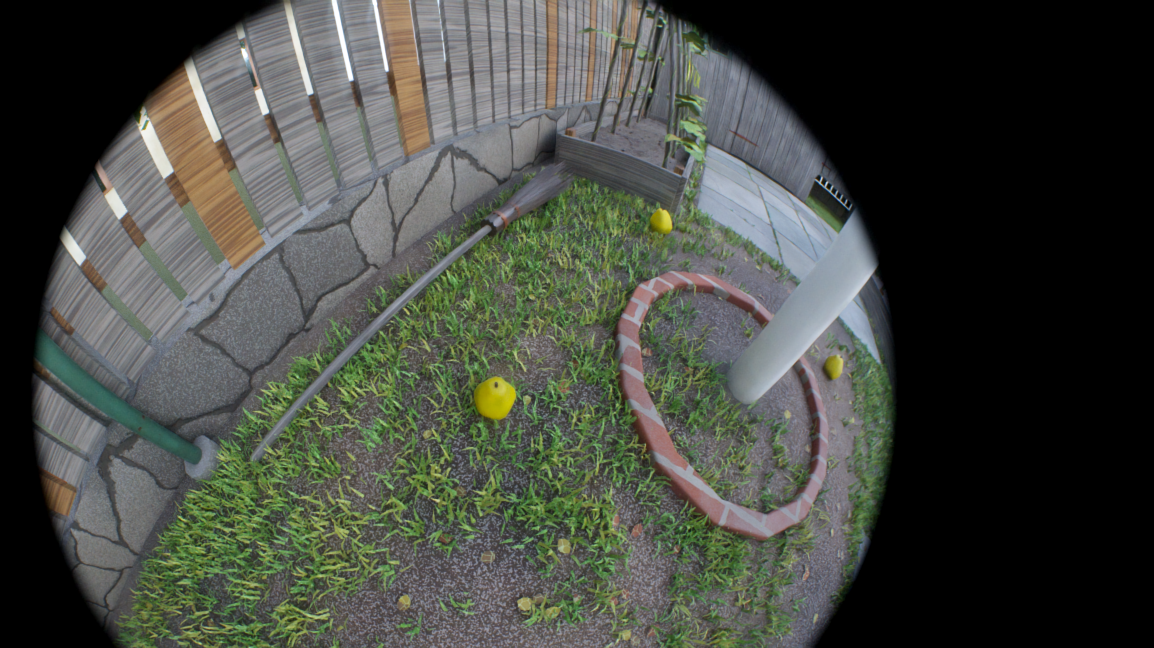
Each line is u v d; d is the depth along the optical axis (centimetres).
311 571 52.2
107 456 38.4
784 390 61.9
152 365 46.4
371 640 45.4
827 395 58.4
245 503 57.7
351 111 51.2
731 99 132.9
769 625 33.2
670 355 70.4
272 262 61.2
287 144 45.8
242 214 48.1
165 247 36.9
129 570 46.6
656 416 59.4
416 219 92.6
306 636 45.2
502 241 92.7
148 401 46.7
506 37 61.2
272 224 55.7
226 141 34.5
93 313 27.6
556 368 70.8
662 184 97.0
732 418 60.2
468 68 63.3
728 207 114.3
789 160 131.9
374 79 48.2
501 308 80.6
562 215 102.3
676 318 76.1
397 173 74.9
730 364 67.7
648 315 77.0
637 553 49.8
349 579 50.0
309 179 56.0
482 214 102.6
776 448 54.6
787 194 152.9
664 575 46.7
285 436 64.7
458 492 58.6
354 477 61.7
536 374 70.4
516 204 92.1
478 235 88.3
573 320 77.3
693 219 103.4
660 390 66.0
